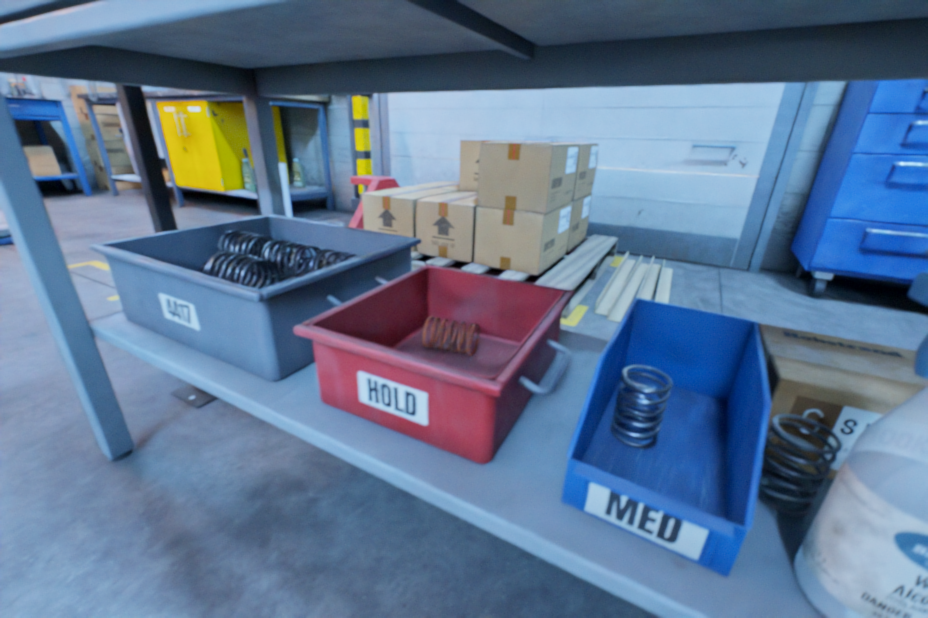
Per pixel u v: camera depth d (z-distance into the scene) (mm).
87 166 4476
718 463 478
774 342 531
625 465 471
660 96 2143
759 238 2132
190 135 3177
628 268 2209
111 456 848
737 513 368
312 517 749
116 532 713
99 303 1623
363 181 2391
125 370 1184
